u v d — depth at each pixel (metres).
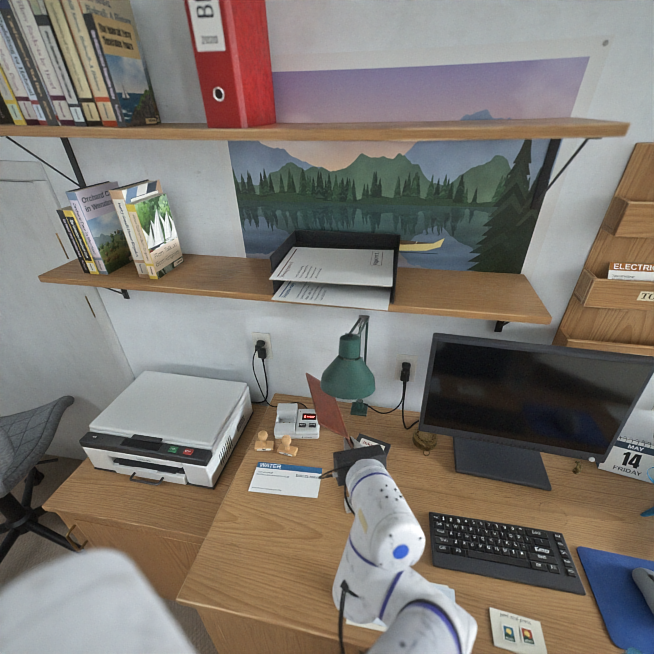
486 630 0.752
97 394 1.634
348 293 0.855
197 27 0.613
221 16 0.599
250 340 1.274
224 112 0.675
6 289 1.378
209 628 0.938
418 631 0.464
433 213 0.913
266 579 0.834
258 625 0.849
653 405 1.093
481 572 0.830
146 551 1.159
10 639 0.211
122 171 1.023
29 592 0.232
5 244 1.258
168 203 1.048
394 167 0.874
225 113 0.675
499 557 0.852
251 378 1.379
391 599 0.619
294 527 0.932
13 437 1.414
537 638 0.740
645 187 0.795
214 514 1.047
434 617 0.528
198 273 0.992
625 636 0.744
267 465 1.089
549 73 0.729
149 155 0.982
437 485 1.026
